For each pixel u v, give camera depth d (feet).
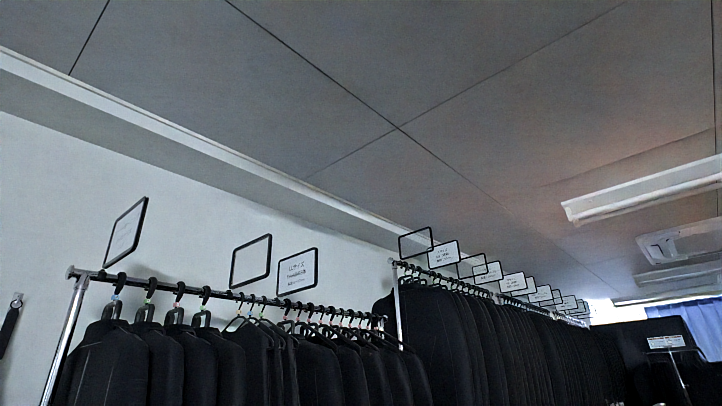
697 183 5.827
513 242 8.970
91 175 4.344
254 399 3.433
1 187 3.698
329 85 4.055
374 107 4.406
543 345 8.969
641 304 15.840
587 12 3.376
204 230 5.188
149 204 4.737
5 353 3.338
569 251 9.806
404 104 4.381
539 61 3.874
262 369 3.494
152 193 4.812
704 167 5.821
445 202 6.815
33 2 3.070
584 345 11.095
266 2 3.157
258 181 5.433
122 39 3.423
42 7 3.112
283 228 6.288
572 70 4.008
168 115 4.379
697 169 5.871
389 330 6.651
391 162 5.511
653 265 11.452
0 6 3.089
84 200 4.205
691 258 10.921
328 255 6.894
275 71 3.844
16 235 3.663
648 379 12.770
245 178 5.341
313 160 5.374
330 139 4.937
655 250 9.591
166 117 4.409
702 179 5.792
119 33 3.365
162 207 4.850
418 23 3.404
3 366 3.302
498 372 6.201
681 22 3.515
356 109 4.424
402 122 4.681
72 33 3.345
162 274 4.574
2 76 3.486
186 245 4.923
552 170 5.927
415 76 3.989
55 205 3.985
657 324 14.235
